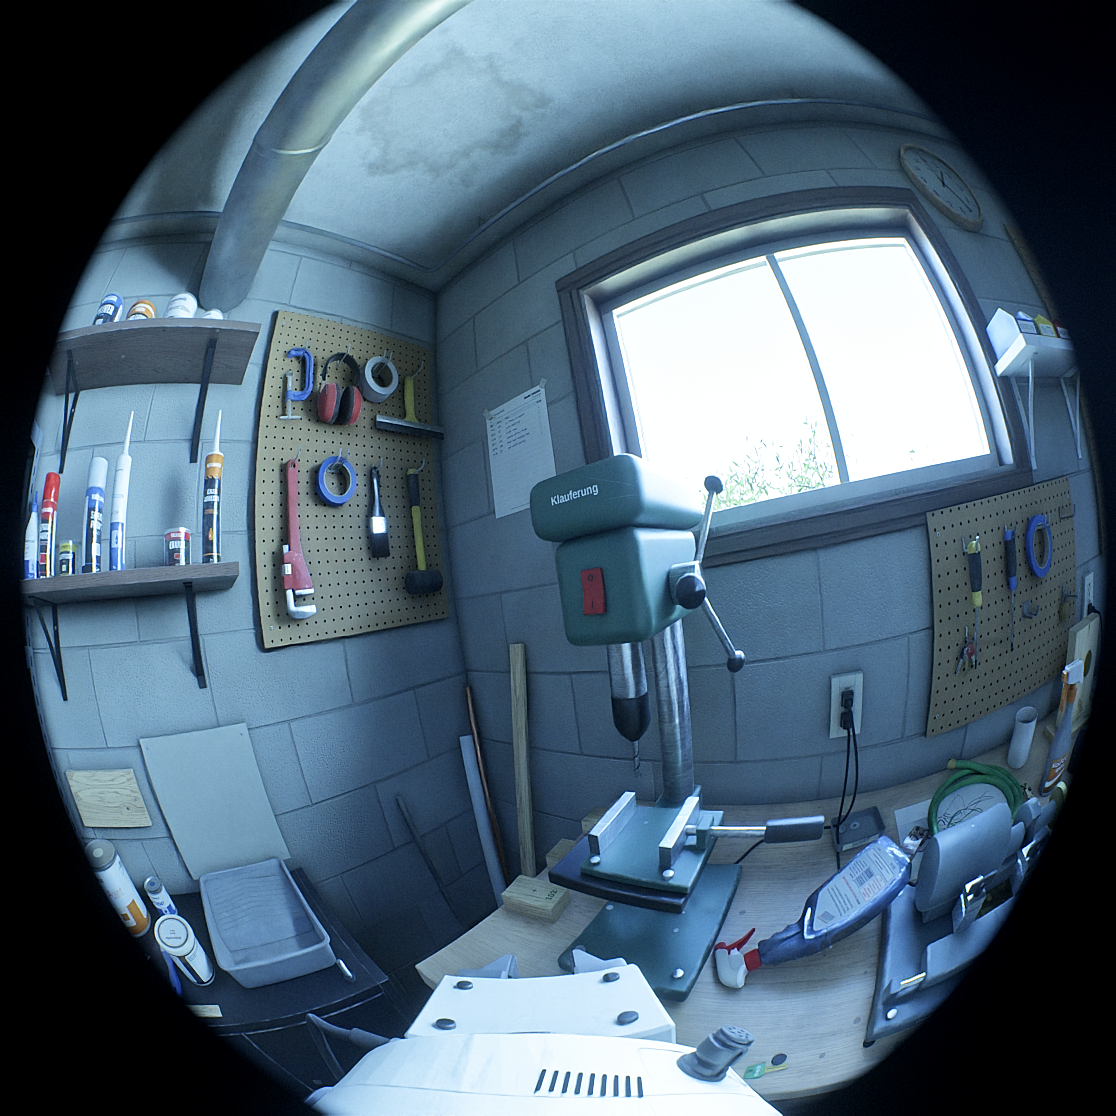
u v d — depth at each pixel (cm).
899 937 13.9
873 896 21.3
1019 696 24.6
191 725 46.1
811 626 62.8
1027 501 25.0
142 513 40.4
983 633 35.5
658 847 37.0
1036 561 22.1
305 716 73.1
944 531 42.7
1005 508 30.7
